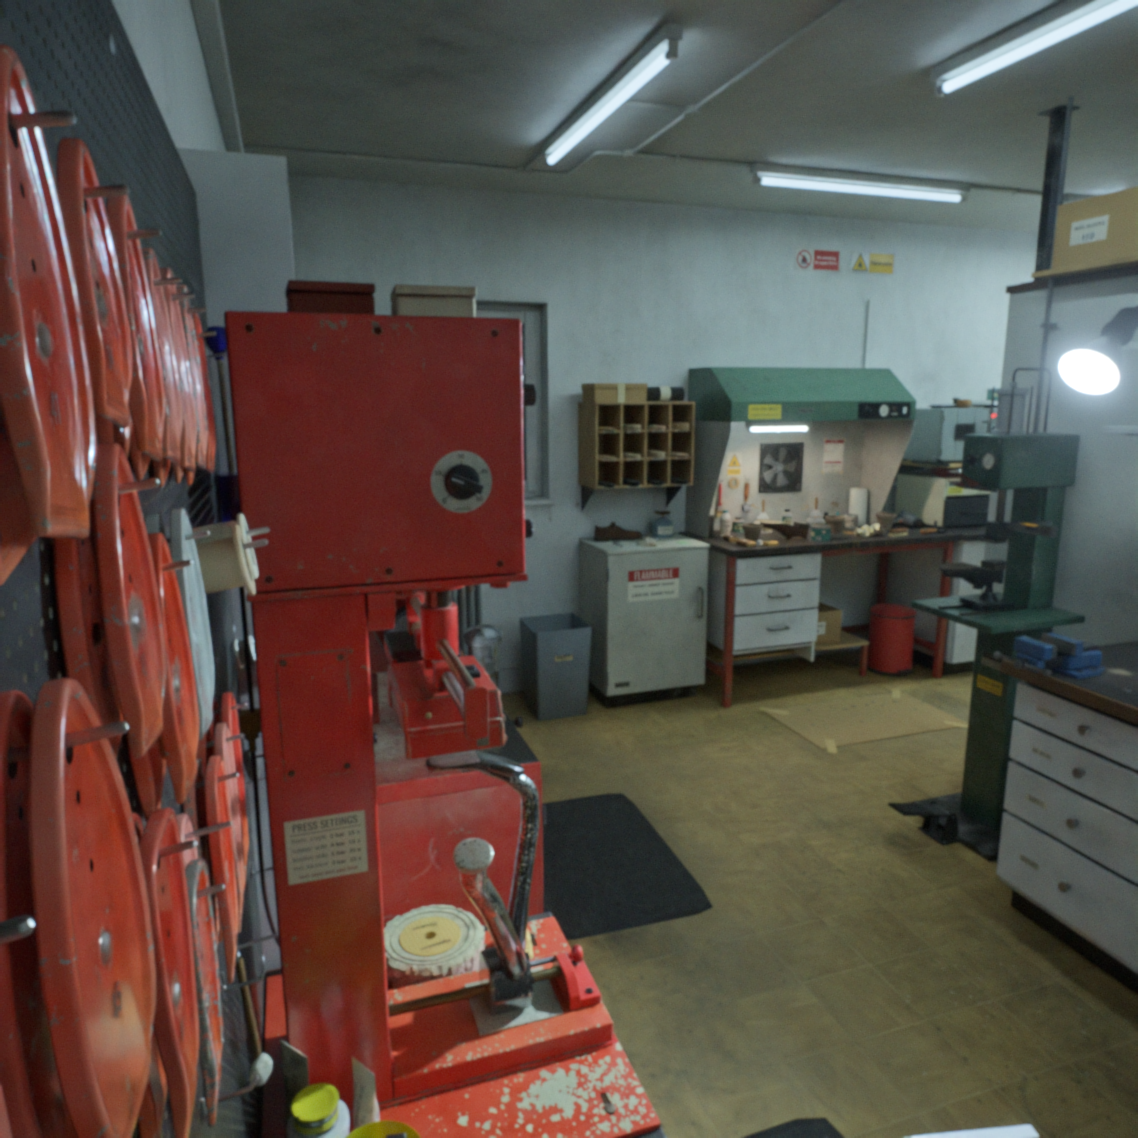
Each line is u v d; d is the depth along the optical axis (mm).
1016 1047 2190
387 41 2483
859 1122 1965
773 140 3458
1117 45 2531
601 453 4706
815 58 2620
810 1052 2176
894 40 2489
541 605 4791
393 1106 997
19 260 230
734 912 2767
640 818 3374
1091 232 2865
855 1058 2155
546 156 3503
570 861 3065
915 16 2332
